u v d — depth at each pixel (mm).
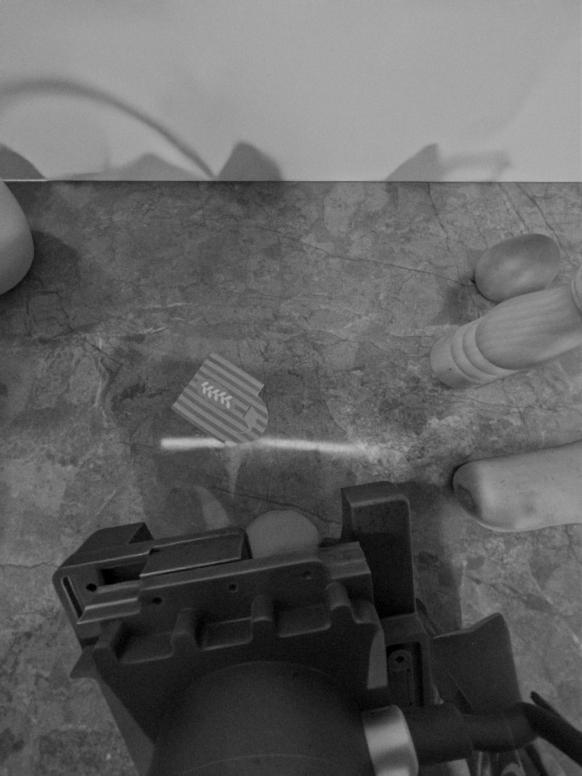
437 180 267
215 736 52
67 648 189
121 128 231
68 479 215
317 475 210
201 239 261
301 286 247
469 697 127
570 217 255
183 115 219
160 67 191
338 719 58
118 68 192
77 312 247
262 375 229
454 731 63
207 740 52
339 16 165
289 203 268
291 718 54
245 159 253
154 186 277
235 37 175
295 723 54
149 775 55
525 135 225
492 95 200
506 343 154
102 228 267
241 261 254
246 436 216
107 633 62
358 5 160
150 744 67
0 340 243
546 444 211
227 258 256
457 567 194
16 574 200
